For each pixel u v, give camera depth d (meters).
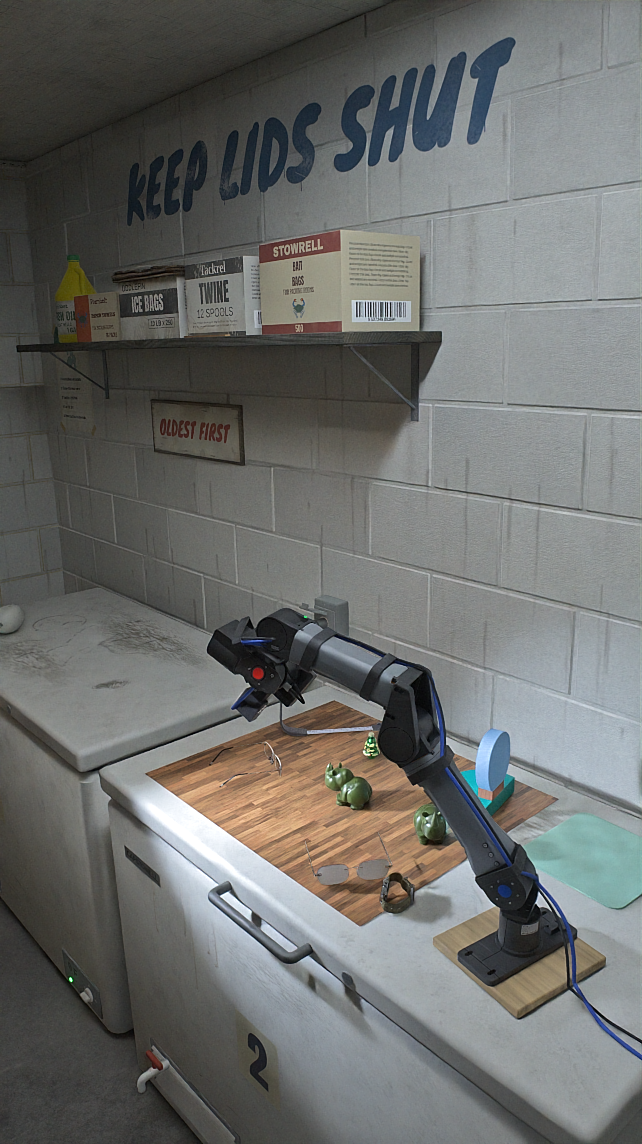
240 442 2.488
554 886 1.400
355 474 2.156
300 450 2.304
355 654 1.240
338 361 2.122
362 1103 1.296
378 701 1.213
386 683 1.199
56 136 2.869
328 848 1.523
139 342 2.263
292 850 1.519
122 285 2.344
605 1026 1.094
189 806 1.675
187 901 1.628
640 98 1.421
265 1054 1.510
